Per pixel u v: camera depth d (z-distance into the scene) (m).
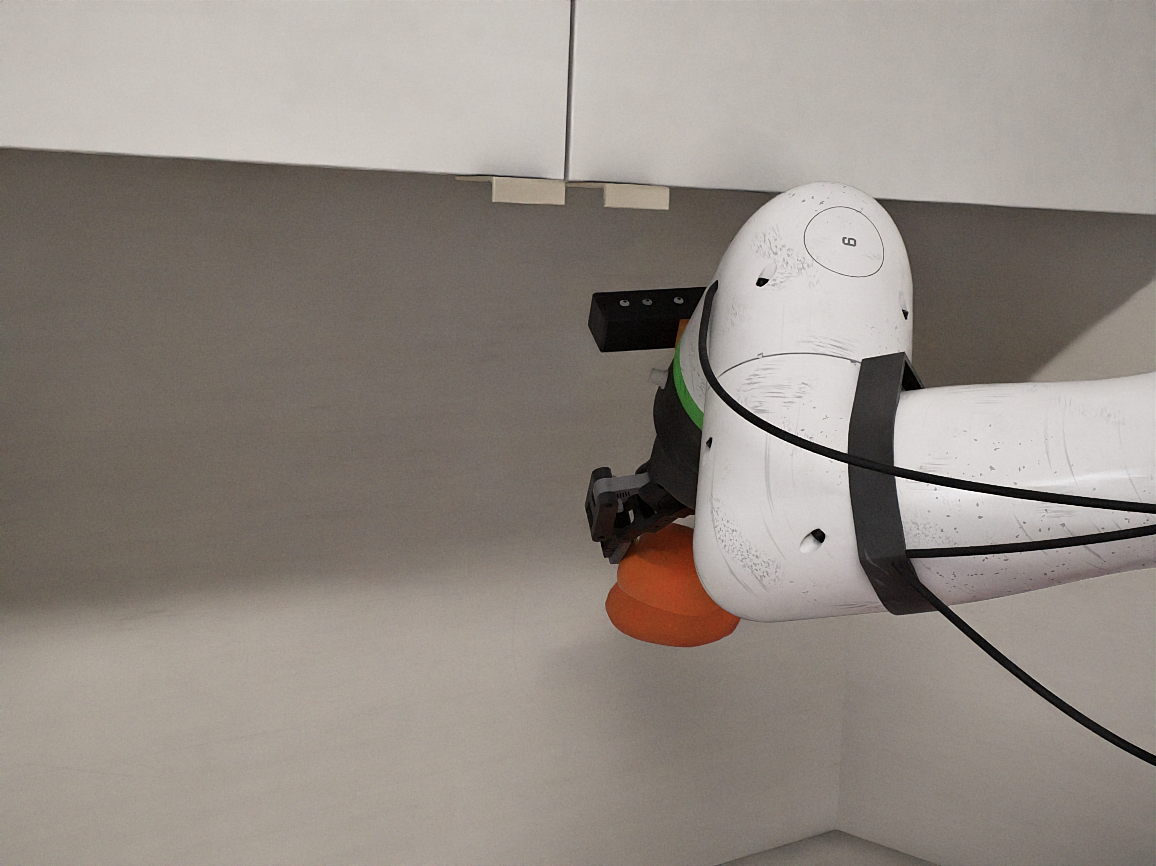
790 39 1.021
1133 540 0.817
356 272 1.246
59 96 0.738
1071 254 1.460
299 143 0.815
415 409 1.292
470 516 1.337
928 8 1.099
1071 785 1.483
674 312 1.137
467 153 0.879
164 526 1.169
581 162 0.928
